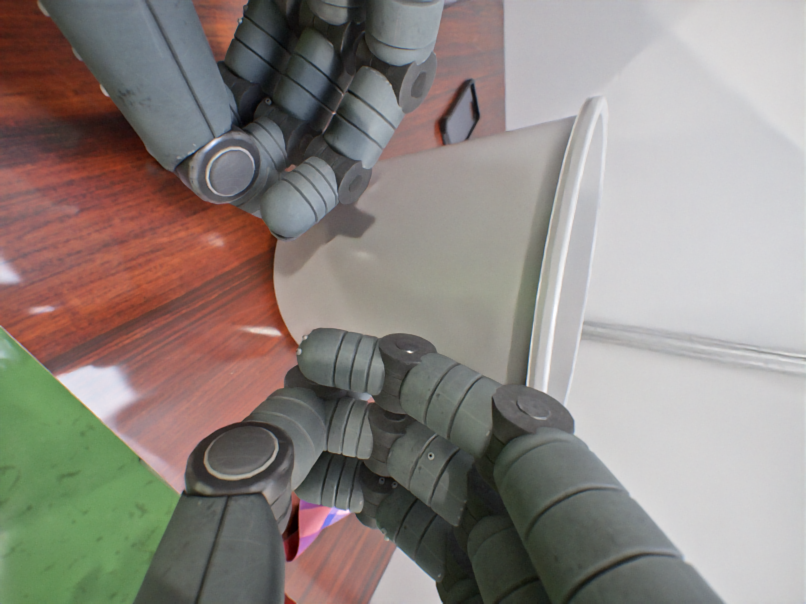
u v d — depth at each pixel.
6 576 0.686
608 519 0.078
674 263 0.784
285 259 0.288
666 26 0.587
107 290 0.206
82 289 0.197
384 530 0.156
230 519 0.096
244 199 0.168
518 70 0.726
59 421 0.720
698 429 0.695
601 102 0.192
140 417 0.232
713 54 0.578
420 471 0.137
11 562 0.689
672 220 0.739
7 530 0.677
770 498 0.575
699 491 0.603
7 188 0.167
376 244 0.228
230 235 0.267
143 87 0.106
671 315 0.851
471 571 0.133
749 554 0.521
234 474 0.108
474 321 0.185
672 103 0.637
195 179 0.137
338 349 0.139
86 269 0.197
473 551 0.117
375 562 0.557
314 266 0.265
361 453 0.152
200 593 0.079
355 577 0.509
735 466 0.625
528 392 0.124
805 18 0.513
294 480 0.132
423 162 0.242
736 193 0.663
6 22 0.160
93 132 0.191
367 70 0.151
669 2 0.570
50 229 0.182
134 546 0.882
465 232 0.190
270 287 0.306
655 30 0.596
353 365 0.137
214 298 0.264
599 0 0.609
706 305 0.799
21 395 0.666
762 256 0.697
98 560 0.818
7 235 0.169
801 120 0.571
